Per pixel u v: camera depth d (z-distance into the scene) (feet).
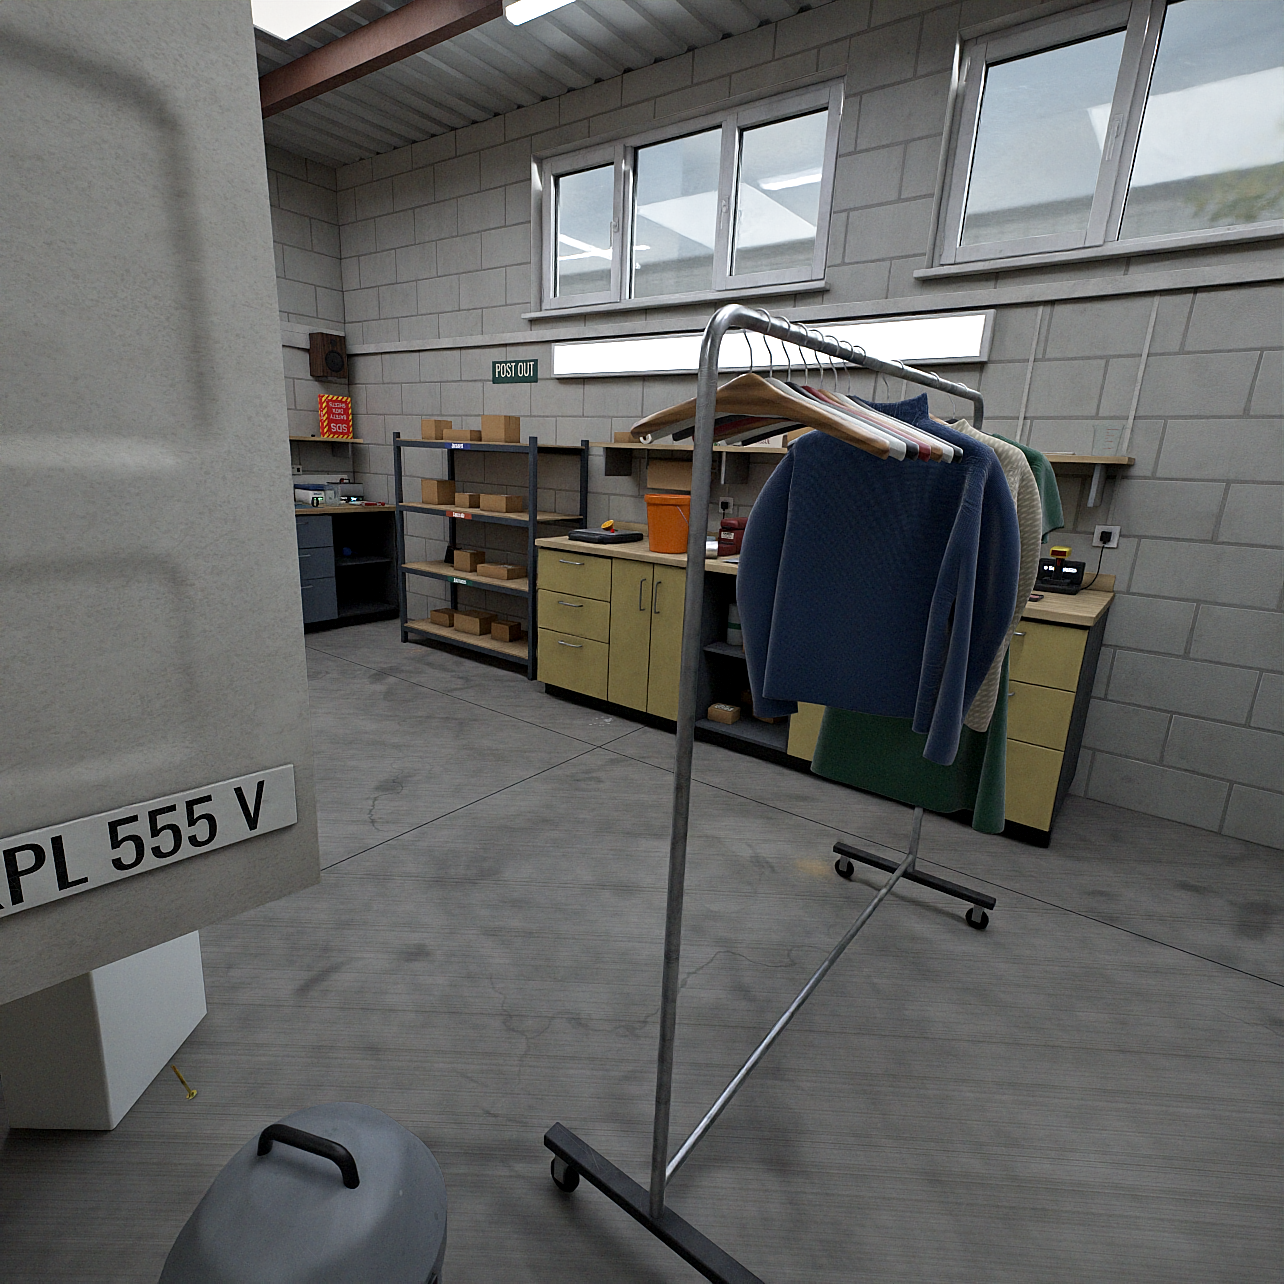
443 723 12.256
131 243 3.233
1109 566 9.853
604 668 12.682
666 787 10.244
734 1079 4.832
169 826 3.738
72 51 2.968
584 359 14.279
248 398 3.625
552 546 12.860
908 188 10.532
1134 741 10.030
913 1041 5.956
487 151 15.086
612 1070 5.542
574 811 9.450
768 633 5.501
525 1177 4.722
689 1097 5.343
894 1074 5.630
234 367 3.556
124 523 3.372
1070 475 9.942
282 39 12.328
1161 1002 6.554
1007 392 10.214
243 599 3.791
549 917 7.295
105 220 3.159
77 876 3.501
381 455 18.974
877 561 4.954
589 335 14.208
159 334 3.363
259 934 6.895
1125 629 9.865
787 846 8.826
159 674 3.610
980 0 9.687
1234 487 8.972
